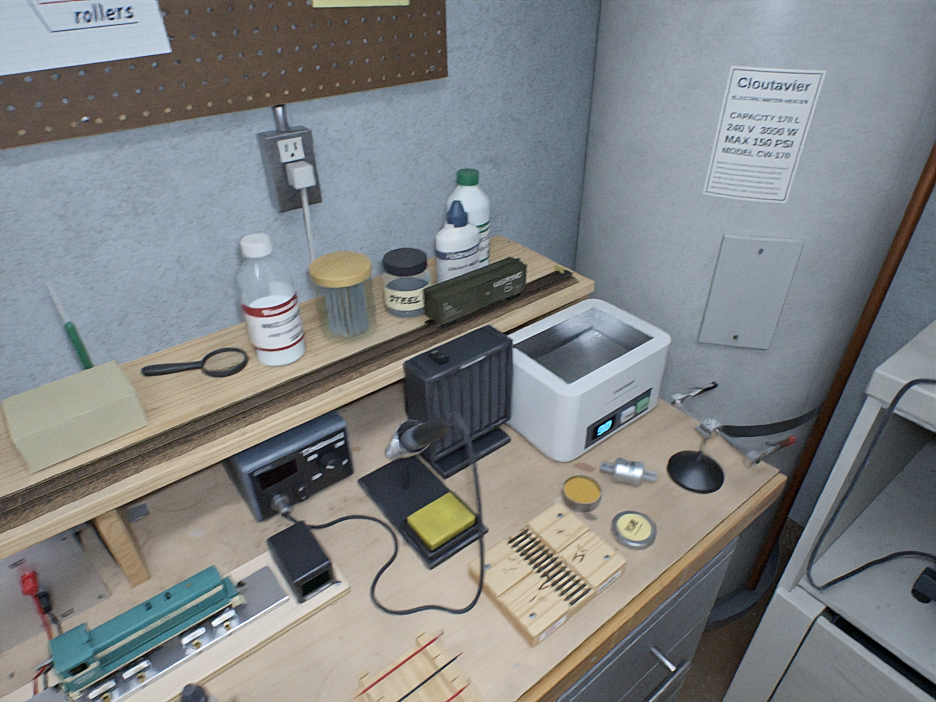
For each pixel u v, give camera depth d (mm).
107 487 554
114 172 756
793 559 940
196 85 749
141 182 780
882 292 902
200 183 825
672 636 780
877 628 909
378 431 810
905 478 1156
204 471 752
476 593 592
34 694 516
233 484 734
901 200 877
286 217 925
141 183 780
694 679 1297
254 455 643
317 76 837
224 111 783
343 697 529
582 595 587
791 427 1095
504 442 779
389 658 557
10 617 552
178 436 602
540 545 638
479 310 792
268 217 907
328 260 722
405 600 605
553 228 1325
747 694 1115
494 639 571
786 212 840
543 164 1217
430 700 521
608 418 754
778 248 861
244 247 632
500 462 761
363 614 593
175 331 897
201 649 546
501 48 1030
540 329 798
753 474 740
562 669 547
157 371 686
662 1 793
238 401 646
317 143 903
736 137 806
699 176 856
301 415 643
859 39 714
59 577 565
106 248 789
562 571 612
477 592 591
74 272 778
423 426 585
